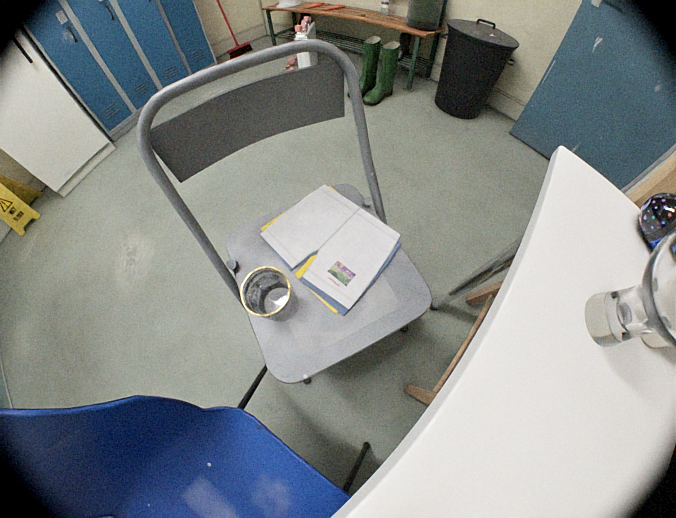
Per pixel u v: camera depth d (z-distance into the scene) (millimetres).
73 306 922
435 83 1607
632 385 139
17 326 854
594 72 705
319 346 434
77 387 750
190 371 816
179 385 791
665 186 189
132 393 764
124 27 992
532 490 117
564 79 853
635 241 206
